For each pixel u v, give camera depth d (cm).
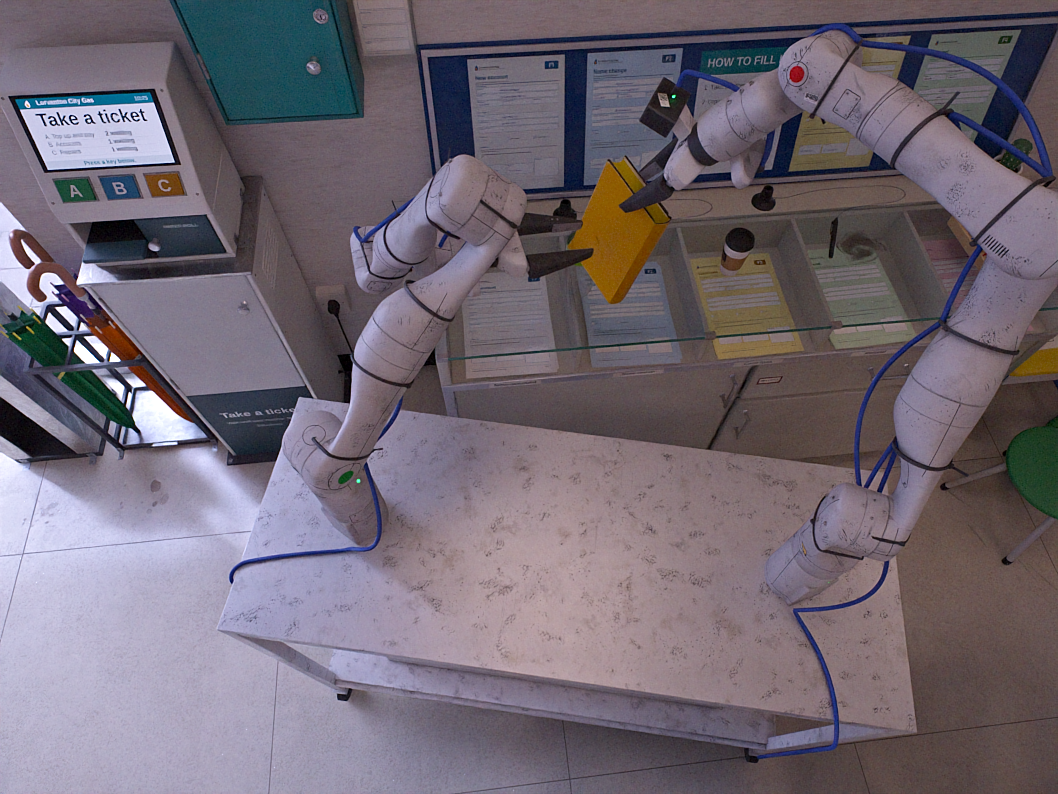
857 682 112.3
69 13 129.8
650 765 185.8
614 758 186.5
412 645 113.8
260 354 179.0
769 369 166.3
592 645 114.3
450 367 155.4
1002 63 158.6
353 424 92.1
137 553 211.3
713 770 185.5
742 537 124.0
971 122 75.1
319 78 133.0
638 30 145.5
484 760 185.6
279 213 178.3
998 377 79.2
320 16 122.9
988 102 164.6
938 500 225.0
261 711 190.5
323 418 97.6
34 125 126.5
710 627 116.1
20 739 186.0
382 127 159.2
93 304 173.3
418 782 182.8
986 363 78.7
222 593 205.9
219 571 209.1
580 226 120.5
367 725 189.2
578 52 146.6
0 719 188.3
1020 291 77.7
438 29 140.4
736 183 96.2
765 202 167.7
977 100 164.0
